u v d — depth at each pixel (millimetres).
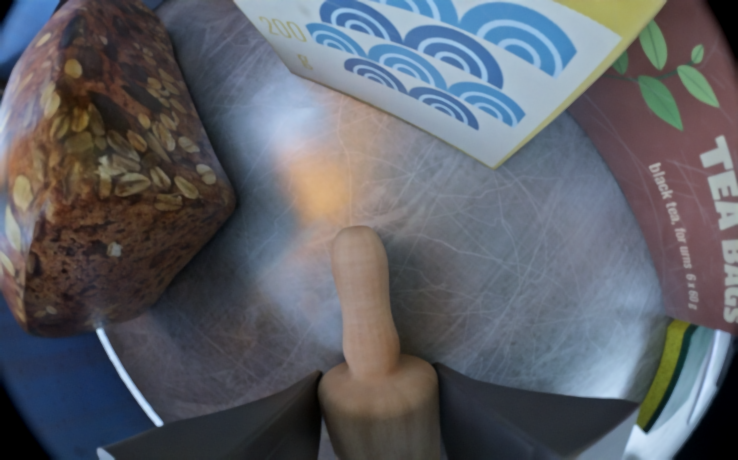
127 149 51
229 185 107
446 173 100
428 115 87
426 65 58
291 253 108
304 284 106
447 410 62
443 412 65
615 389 65
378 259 75
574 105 84
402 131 105
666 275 60
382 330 72
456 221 97
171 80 108
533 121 52
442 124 87
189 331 117
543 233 89
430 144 102
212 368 112
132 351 129
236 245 114
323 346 102
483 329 90
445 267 96
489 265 93
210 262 117
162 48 117
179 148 82
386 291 77
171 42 143
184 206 74
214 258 116
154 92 84
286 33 77
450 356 91
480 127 72
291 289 107
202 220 90
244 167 117
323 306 104
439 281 96
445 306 95
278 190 113
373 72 78
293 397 58
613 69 50
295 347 104
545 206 90
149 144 63
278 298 108
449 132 89
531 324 86
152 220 65
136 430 90
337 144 109
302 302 105
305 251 107
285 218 111
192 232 91
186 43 144
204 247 118
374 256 75
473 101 62
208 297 115
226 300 113
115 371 123
